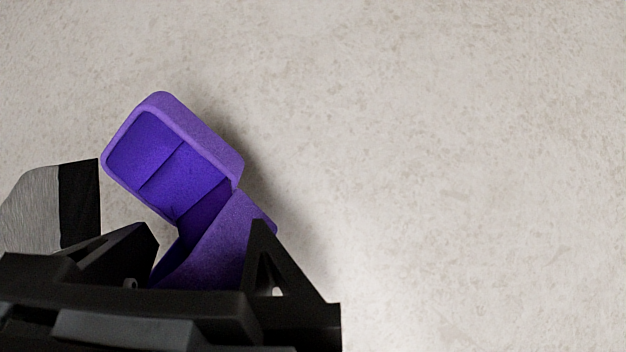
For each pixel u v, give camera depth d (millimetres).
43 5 313
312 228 268
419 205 268
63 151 284
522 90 281
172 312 72
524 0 296
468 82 283
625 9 294
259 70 290
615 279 251
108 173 164
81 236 267
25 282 79
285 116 283
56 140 286
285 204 271
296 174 275
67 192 275
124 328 71
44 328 76
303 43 293
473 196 268
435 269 260
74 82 295
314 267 263
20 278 80
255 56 292
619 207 261
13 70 301
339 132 279
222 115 284
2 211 256
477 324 251
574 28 291
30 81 298
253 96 286
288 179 274
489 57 287
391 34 292
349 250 264
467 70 285
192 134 153
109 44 300
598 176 267
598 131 273
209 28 298
